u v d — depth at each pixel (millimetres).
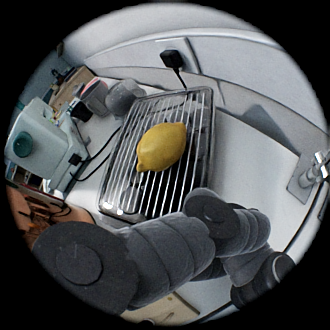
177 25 186
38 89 1415
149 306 161
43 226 161
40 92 1476
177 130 159
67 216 232
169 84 454
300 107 126
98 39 401
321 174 99
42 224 161
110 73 768
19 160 237
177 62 222
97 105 419
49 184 344
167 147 151
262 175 204
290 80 109
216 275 56
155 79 485
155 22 202
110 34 329
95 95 389
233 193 214
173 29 203
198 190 86
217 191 227
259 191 197
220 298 143
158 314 148
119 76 716
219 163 244
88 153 419
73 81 937
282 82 124
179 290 175
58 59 1359
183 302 152
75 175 408
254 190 201
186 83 380
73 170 389
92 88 440
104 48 464
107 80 665
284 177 184
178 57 215
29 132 233
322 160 91
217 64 191
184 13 146
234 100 296
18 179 1633
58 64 1421
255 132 236
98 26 297
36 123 244
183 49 197
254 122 303
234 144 246
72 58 1043
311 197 146
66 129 430
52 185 353
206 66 214
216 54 171
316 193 154
